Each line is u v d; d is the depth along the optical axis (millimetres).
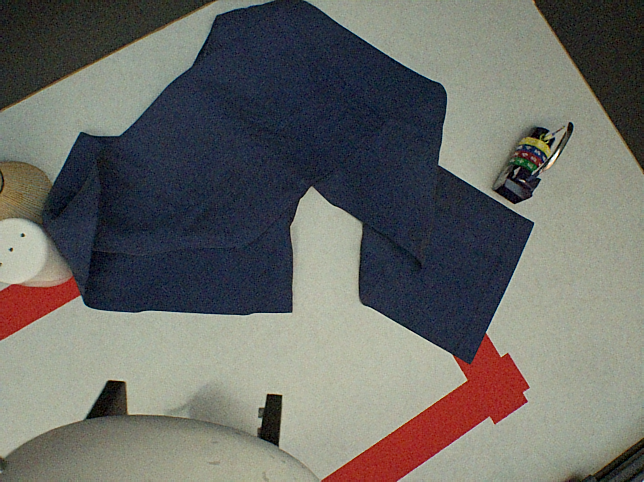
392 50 496
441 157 488
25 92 453
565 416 471
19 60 412
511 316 477
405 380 462
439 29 503
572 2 473
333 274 467
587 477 444
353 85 485
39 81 450
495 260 479
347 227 473
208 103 443
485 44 505
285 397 451
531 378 472
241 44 459
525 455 464
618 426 475
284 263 445
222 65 453
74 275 407
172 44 477
